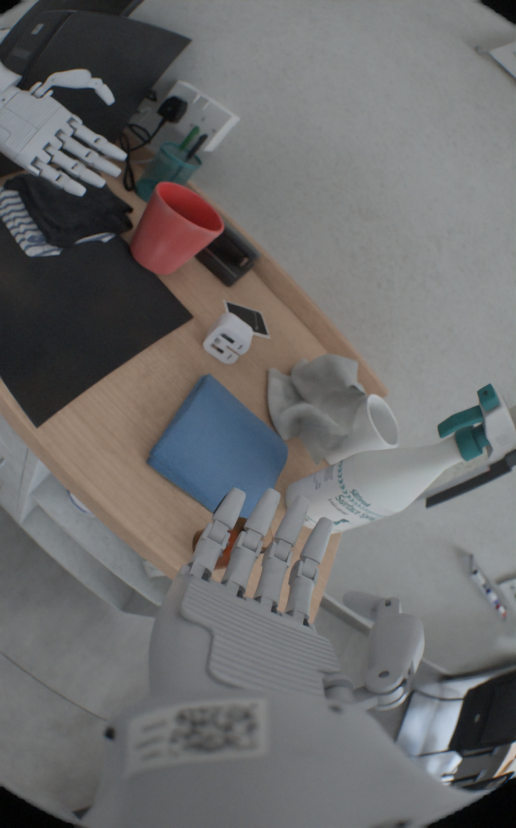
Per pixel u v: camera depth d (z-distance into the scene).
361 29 0.281
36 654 0.609
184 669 0.082
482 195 0.394
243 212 0.578
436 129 0.363
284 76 0.394
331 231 0.542
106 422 0.316
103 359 0.339
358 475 0.340
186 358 0.420
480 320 0.513
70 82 0.200
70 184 0.286
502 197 0.377
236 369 0.468
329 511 0.375
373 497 0.341
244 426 0.413
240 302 0.547
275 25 0.321
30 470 0.394
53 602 0.729
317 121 0.433
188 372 0.412
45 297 0.320
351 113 0.403
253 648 0.103
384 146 0.419
